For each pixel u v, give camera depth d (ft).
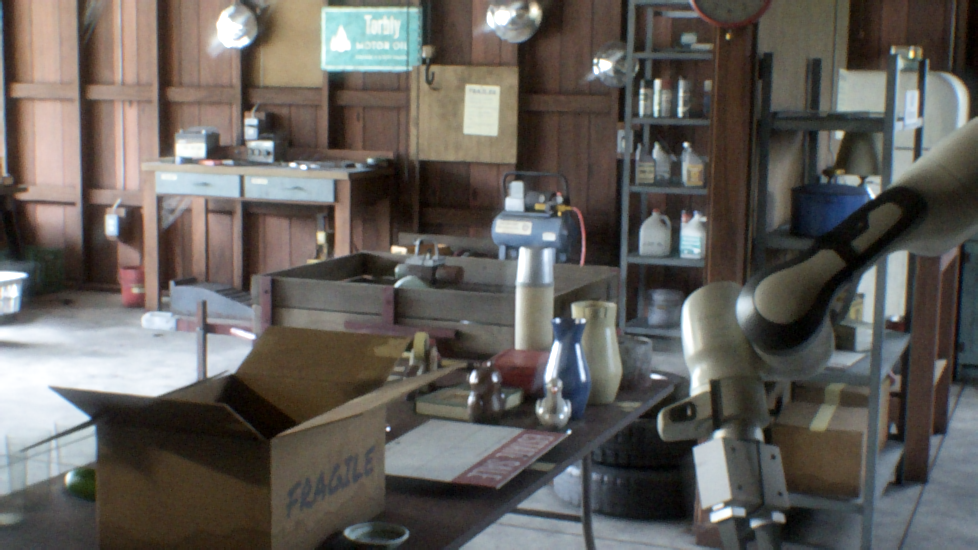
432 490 8.047
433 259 20.014
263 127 29.517
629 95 25.230
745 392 5.608
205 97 30.109
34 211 32.287
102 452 6.735
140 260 31.390
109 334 26.380
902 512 16.200
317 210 29.452
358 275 22.310
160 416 6.396
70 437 18.889
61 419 19.859
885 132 14.072
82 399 6.407
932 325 17.174
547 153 27.631
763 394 5.673
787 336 5.373
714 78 14.579
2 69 31.769
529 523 15.562
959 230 5.631
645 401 10.384
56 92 31.489
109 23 30.951
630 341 11.021
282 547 6.588
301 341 8.031
